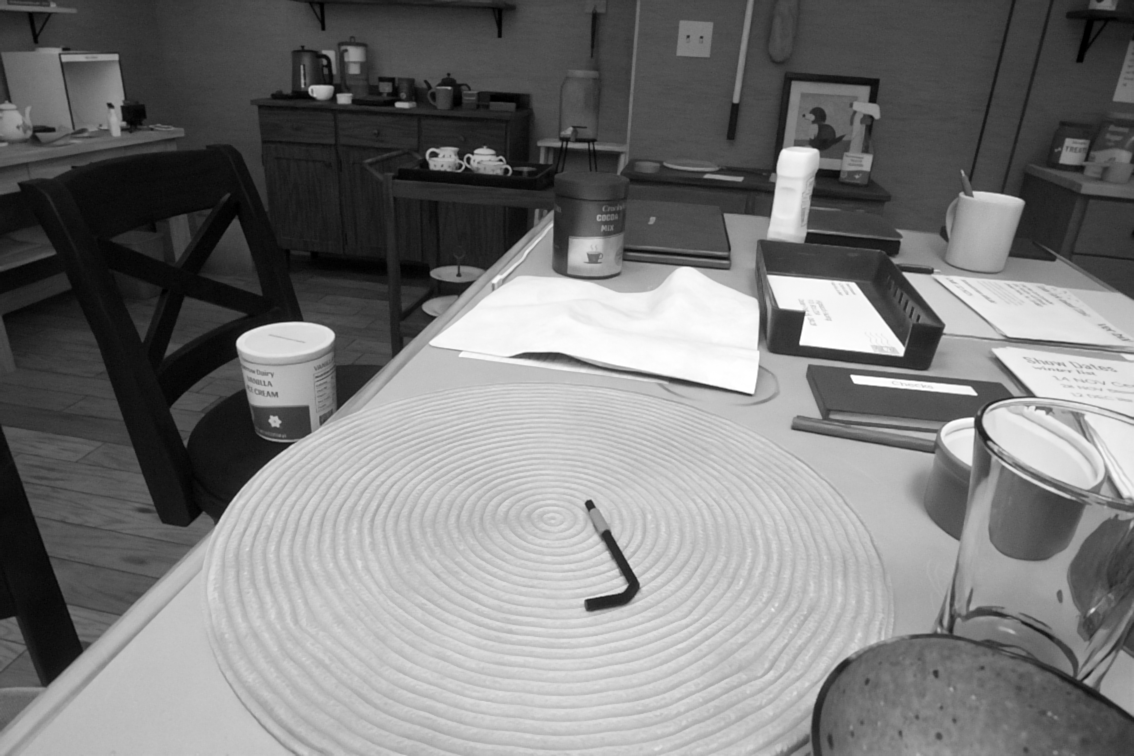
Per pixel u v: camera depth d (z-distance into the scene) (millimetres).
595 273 840
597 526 397
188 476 948
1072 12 2234
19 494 588
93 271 838
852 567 378
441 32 3605
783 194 892
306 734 271
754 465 469
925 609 359
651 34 2535
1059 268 1019
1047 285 931
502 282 819
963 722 263
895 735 260
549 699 293
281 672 297
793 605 350
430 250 2749
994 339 725
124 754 263
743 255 985
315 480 428
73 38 3332
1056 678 252
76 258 824
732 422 523
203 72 3907
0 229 3097
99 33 3475
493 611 340
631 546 390
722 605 350
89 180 893
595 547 388
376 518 400
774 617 342
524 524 404
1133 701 308
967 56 2380
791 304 780
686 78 2571
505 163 2473
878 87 2443
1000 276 959
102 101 3323
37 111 3035
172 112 4032
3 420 2302
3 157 2449
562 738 276
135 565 1712
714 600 353
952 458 406
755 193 2372
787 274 887
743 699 297
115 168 945
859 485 463
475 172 2473
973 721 262
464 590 352
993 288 866
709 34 2496
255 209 1143
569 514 414
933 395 566
